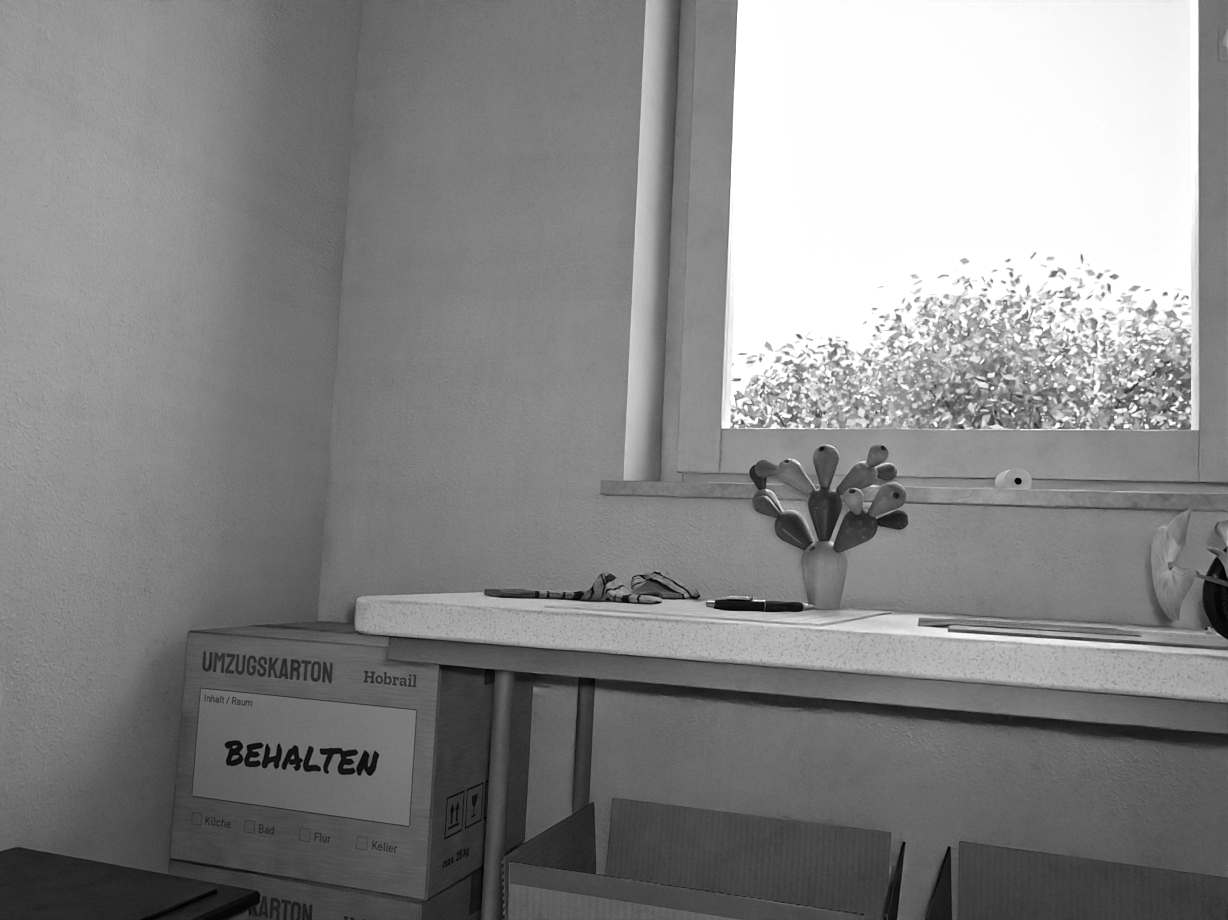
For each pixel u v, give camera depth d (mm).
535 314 1857
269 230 1799
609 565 1764
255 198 1764
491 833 1254
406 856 1427
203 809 1533
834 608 1383
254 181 1761
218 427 1688
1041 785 1513
